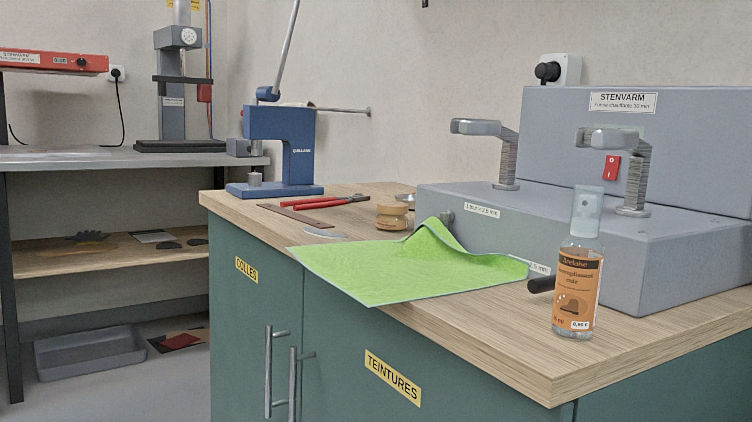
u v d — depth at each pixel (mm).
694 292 656
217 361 1307
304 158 1279
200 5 2520
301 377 924
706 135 741
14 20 2150
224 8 2582
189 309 2753
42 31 2207
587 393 492
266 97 1192
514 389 522
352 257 776
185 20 2211
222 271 1228
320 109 1767
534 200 791
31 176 2279
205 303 2794
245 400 1161
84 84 2323
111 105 2394
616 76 984
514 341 525
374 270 721
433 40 1387
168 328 2575
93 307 2508
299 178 1282
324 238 883
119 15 2347
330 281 669
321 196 1268
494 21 1214
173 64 2408
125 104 2424
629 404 538
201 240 2386
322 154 1913
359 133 1706
